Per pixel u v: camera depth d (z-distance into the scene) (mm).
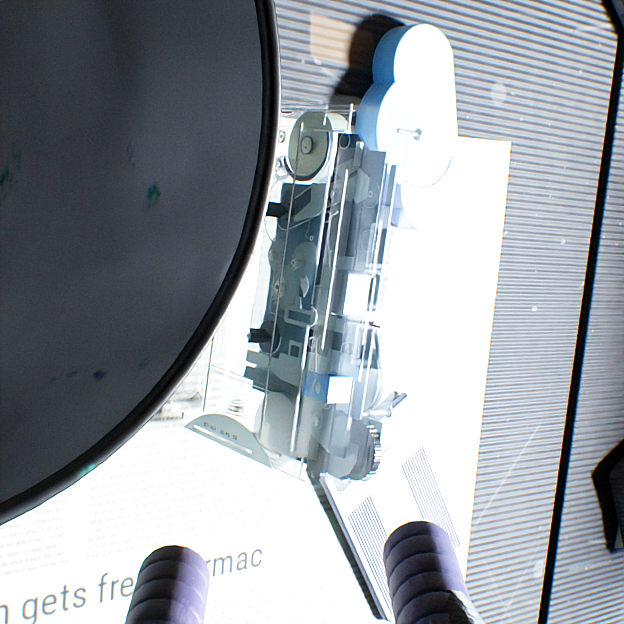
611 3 490
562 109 483
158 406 130
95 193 168
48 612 354
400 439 442
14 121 195
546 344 503
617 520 567
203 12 141
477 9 437
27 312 166
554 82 476
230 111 141
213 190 143
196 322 135
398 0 409
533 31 461
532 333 495
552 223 491
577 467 536
